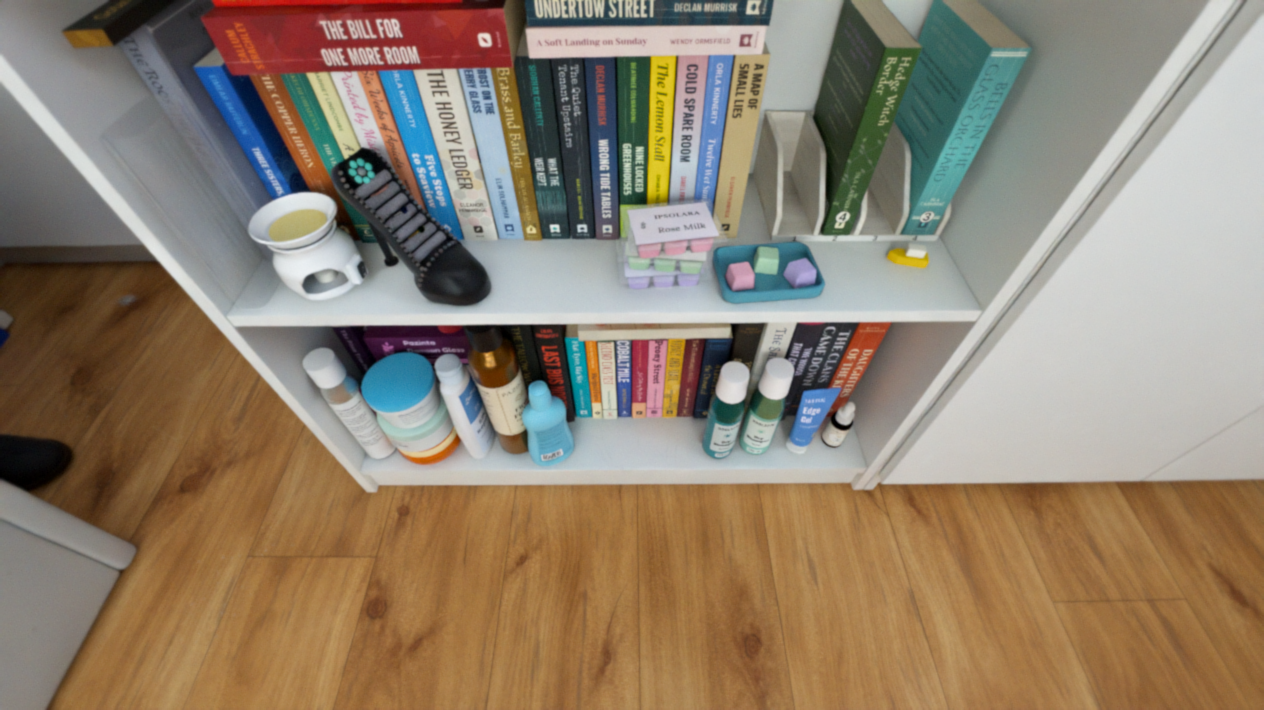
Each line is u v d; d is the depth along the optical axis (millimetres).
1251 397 620
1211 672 687
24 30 352
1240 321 515
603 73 464
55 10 372
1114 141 389
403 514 835
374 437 770
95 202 1016
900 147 581
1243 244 440
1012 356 558
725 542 804
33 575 649
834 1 537
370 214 492
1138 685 680
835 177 557
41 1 363
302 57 428
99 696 680
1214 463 752
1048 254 474
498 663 705
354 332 735
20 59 350
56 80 374
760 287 550
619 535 812
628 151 527
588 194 562
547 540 808
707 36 441
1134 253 448
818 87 605
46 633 663
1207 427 673
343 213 580
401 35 418
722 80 471
